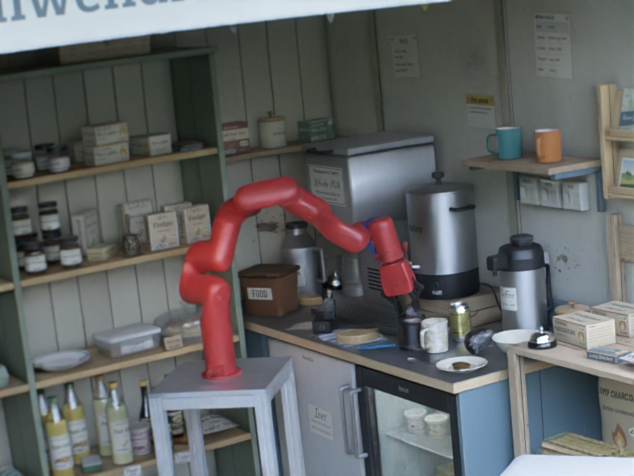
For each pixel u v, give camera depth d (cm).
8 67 493.4
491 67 487.9
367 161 503.2
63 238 485.8
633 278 454.9
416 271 495.3
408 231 518.1
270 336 518.0
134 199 528.9
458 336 477.6
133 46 487.8
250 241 559.7
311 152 508.7
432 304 496.5
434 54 511.4
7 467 498.8
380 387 473.4
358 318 518.4
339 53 559.1
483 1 483.7
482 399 441.8
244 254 559.1
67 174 480.3
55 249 497.0
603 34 441.7
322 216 463.4
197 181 528.7
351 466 499.0
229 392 452.5
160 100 528.2
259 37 547.4
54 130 506.7
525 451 445.0
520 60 475.3
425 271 492.0
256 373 469.1
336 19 555.9
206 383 462.2
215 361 465.1
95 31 280.1
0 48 269.6
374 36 536.7
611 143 444.3
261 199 457.2
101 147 488.2
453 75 505.3
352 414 482.9
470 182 510.7
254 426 537.1
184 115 526.4
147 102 525.4
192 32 531.3
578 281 476.1
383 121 544.7
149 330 513.9
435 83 514.5
